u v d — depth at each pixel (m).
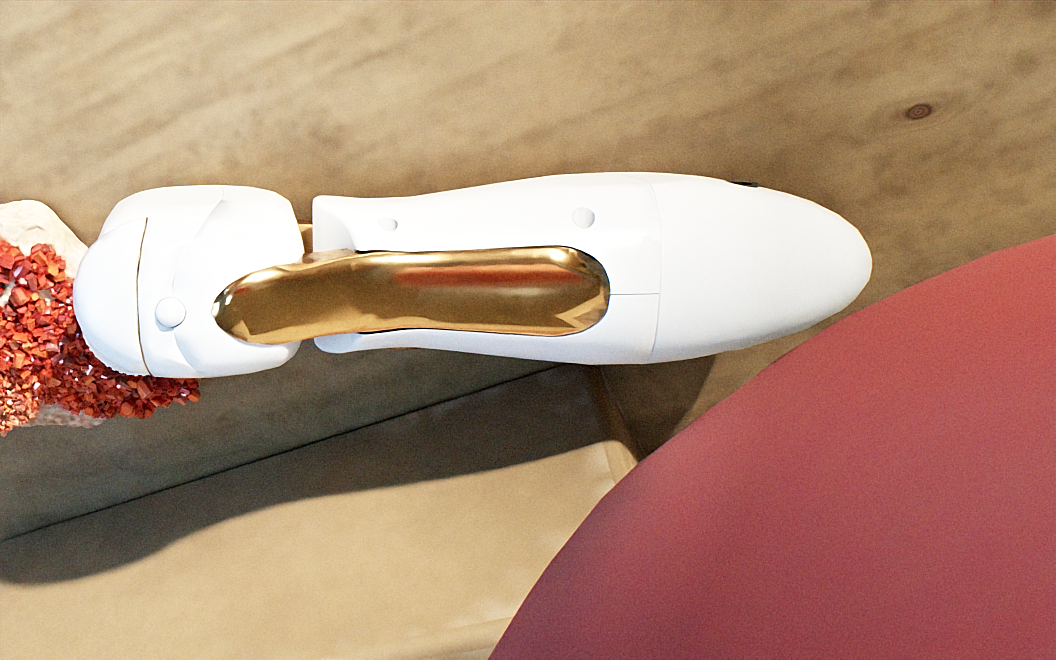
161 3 0.228
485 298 0.197
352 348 0.210
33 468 0.320
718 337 0.192
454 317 0.200
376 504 0.251
